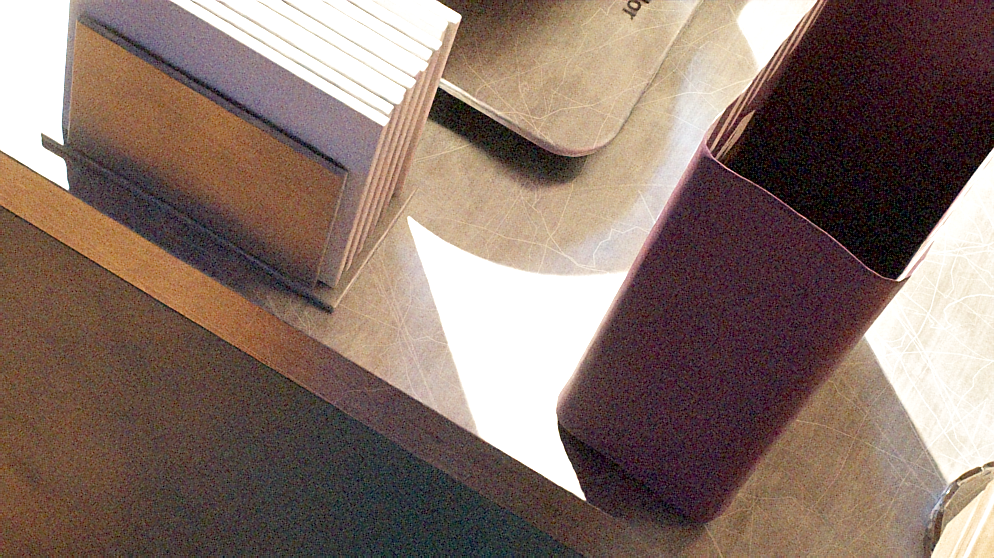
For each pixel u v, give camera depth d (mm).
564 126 828
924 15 701
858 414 820
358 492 874
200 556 1016
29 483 1055
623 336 724
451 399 792
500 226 826
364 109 700
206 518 976
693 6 863
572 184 839
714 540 787
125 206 800
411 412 798
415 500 854
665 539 784
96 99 766
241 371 842
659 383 735
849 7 721
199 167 767
